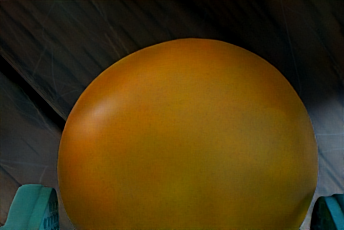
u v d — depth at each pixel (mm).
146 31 188
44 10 194
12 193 247
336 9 168
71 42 198
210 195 140
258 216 143
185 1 179
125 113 148
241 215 142
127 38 191
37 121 221
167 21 184
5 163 238
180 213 142
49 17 194
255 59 154
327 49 176
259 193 141
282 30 176
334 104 185
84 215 159
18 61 208
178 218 143
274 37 178
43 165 233
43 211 163
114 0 185
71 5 190
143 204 144
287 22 174
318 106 187
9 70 215
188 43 156
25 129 225
